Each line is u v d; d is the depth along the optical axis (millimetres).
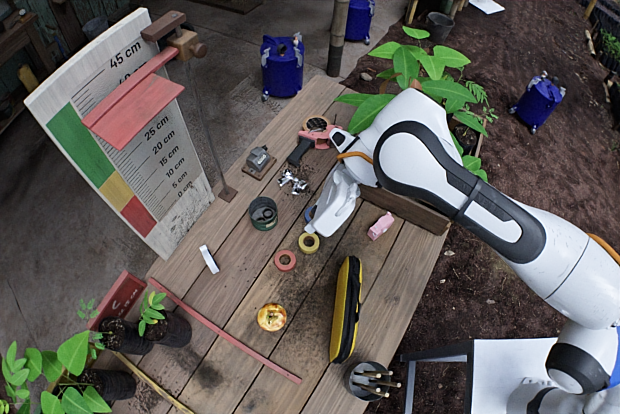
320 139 1145
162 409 707
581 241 338
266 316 852
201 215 1001
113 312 753
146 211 728
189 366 778
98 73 430
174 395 732
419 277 963
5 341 1284
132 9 2902
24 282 1496
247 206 1033
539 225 337
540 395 649
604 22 4222
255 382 780
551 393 621
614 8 5110
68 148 440
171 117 662
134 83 476
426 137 394
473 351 832
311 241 992
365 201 1077
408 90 499
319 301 906
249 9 2982
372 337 866
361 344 855
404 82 772
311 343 846
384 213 1061
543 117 2333
